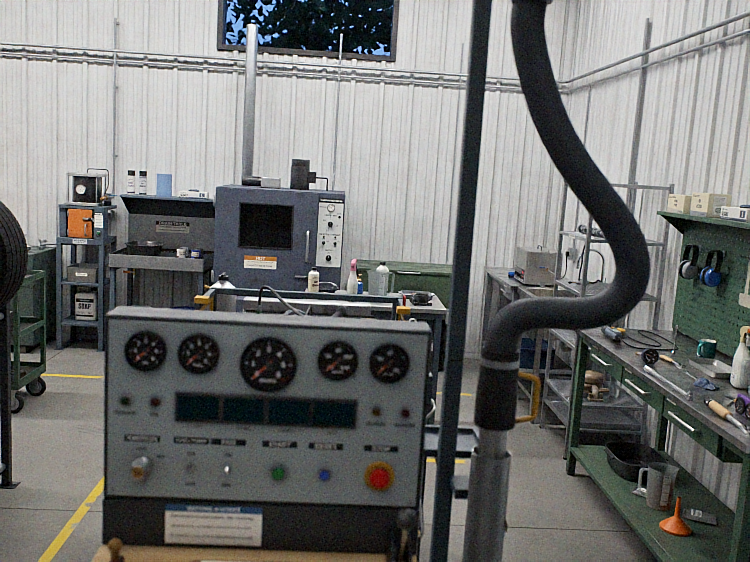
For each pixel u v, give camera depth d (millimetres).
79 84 6603
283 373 1506
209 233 6786
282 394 1516
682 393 3019
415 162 6825
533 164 6881
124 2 6514
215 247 6000
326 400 1516
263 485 1543
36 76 6574
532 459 4649
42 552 3229
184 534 1551
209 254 6763
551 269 5852
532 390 5285
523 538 3623
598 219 1546
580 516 3899
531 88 1532
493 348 1618
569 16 6676
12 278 3448
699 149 4272
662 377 3219
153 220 6747
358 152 6790
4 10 6478
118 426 1511
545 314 1591
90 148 6689
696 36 4378
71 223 6403
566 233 4891
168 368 1497
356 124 6758
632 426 4696
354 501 1557
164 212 6746
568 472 4427
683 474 4089
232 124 6692
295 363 1495
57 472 4037
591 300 1584
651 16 5033
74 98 6613
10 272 3412
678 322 4306
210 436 1522
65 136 6658
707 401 2854
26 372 5126
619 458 4238
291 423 1520
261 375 1504
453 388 1770
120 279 6876
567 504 4034
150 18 6546
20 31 6516
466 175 1697
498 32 6691
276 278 6059
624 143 5413
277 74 6663
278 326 1496
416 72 6643
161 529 1548
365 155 6803
